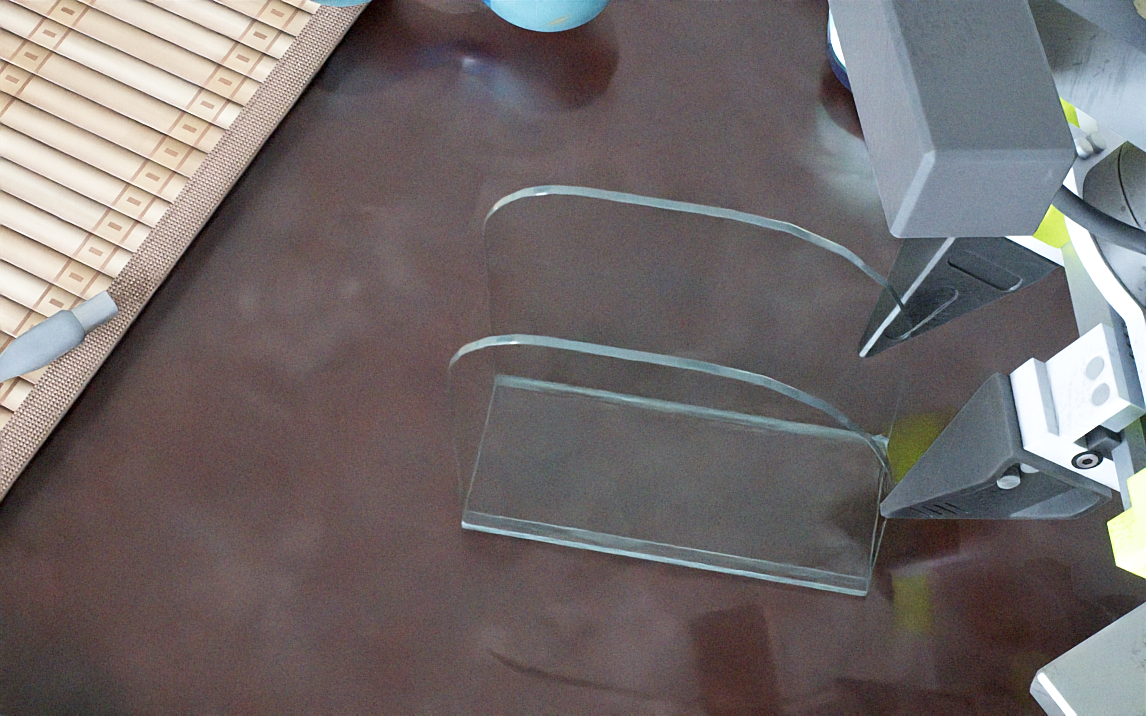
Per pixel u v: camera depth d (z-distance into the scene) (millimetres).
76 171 719
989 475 537
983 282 597
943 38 420
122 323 691
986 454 541
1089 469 542
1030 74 418
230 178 717
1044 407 534
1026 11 428
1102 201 534
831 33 716
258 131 726
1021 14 427
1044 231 556
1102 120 483
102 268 701
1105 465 541
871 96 431
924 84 412
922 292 599
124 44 745
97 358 685
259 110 731
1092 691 608
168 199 714
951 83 414
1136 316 529
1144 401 525
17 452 669
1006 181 412
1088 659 613
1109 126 485
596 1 724
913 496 573
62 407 676
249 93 734
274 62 740
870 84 432
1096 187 538
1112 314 538
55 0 754
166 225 709
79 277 699
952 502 563
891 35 420
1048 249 587
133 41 745
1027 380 542
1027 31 425
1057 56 461
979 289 599
